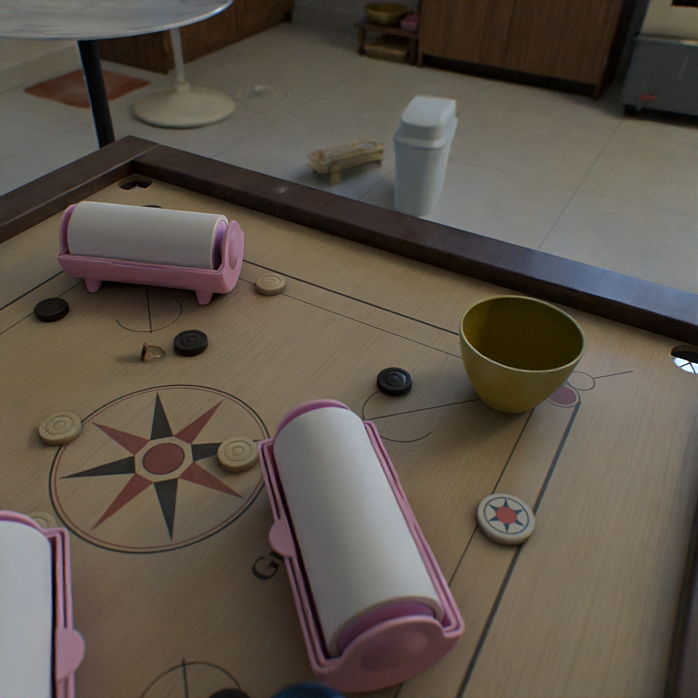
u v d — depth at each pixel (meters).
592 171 2.436
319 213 0.811
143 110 2.711
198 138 2.598
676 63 2.632
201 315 0.684
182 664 0.414
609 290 0.696
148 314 0.684
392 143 2.600
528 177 2.390
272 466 0.486
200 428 0.564
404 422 0.574
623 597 0.454
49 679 0.359
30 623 0.363
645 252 2.013
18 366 0.619
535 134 2.689
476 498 0.514
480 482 0.526
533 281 0.713
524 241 2.051
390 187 2.314
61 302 0.683
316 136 2.638
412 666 0.391
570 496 0.518
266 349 0.645
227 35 3.402
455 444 0.556
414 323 0.681
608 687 0.409
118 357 0.632
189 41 3.181
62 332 0.659
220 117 2.710
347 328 0.673
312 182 2.332
